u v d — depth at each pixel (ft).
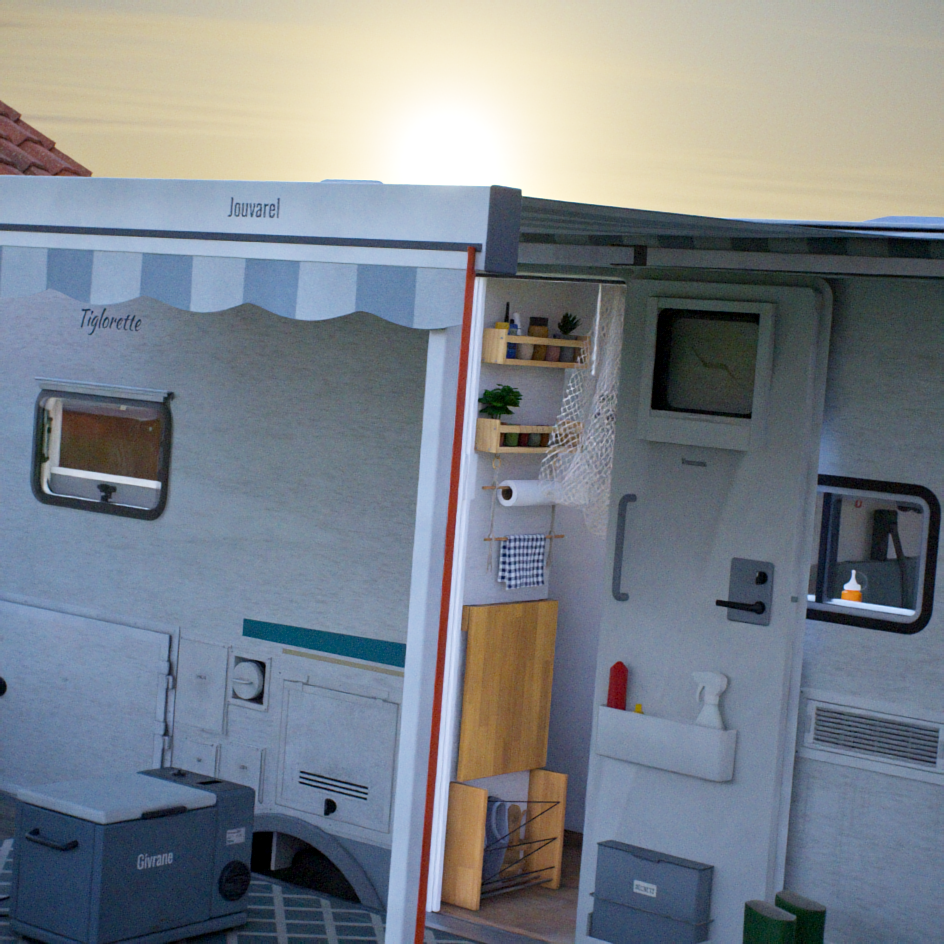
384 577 20.767
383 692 20.736
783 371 17.776
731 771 18.028
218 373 22.124
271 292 10.480
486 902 21.221
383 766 20.753
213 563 22.175
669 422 18.407
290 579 21.518
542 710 21.882
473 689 20.955
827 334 17.645
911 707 17.335
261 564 21.761
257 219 10.533
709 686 18.060
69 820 18.356
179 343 22.469
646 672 18.654
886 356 17.499
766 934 16.714
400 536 20.643
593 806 19.018
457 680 21.024
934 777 17.213
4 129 37.850
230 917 19.437
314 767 21.299
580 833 24.505
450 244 9.786
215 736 22.163
